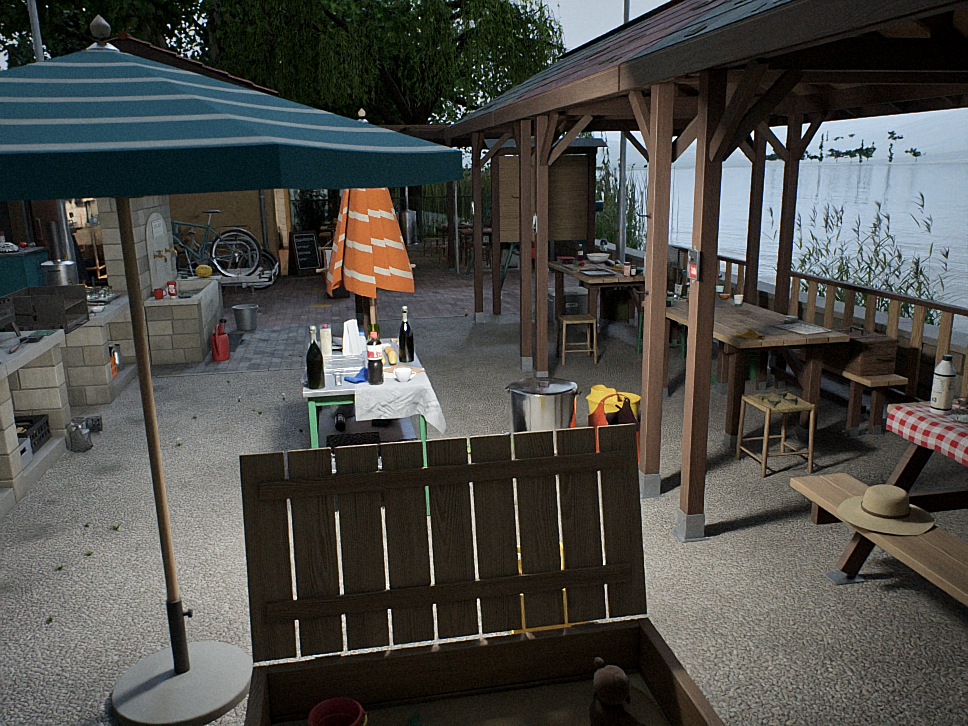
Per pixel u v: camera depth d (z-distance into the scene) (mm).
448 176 2506
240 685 2818
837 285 6192
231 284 11198
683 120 8685
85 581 3647
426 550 2569
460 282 13029
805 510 4257
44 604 3458
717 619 3252
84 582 3639
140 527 4195
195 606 3420
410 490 2560
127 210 2444
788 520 4141
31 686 2903
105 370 6394
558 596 2648
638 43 4289
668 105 3964
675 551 3831
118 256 7462
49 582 3644
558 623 2647
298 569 2496
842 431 5494
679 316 5710
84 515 4356
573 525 2657
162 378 7247
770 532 4010
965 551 2859
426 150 2379
